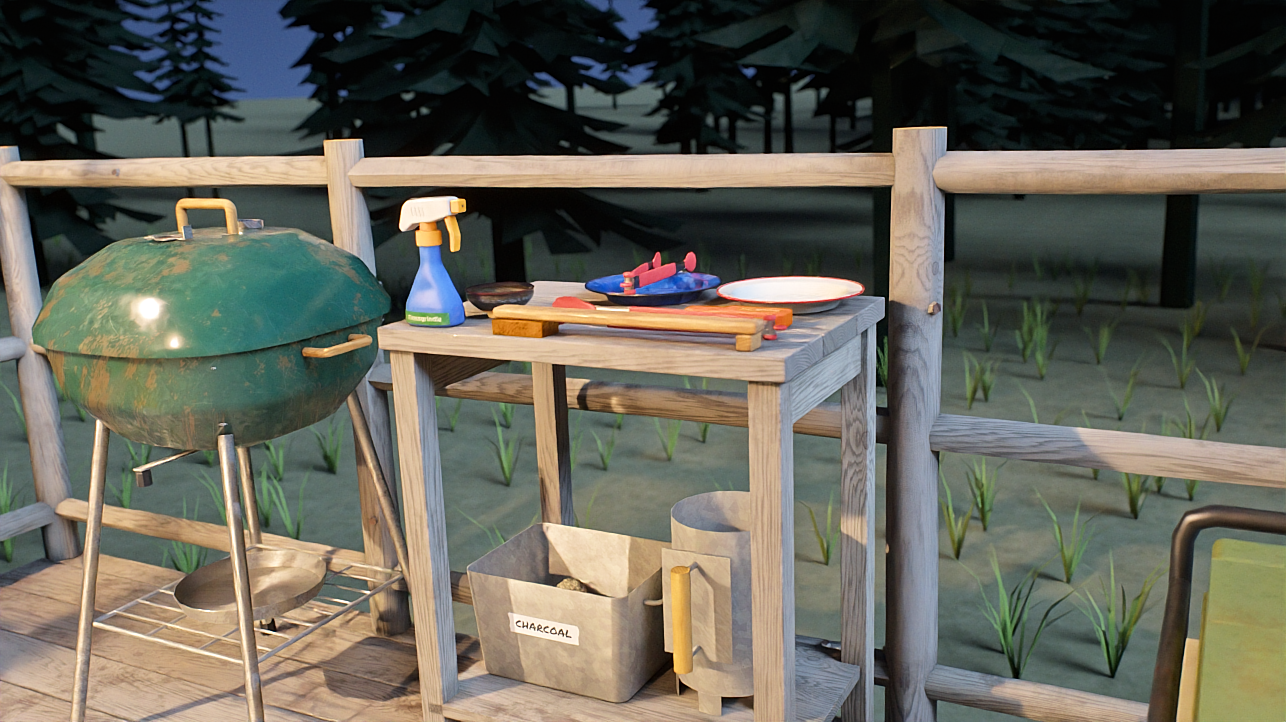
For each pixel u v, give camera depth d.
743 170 1.702
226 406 1.645
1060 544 3.821
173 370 1.608
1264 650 0.978
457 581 2.156
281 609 1.863
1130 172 1.458
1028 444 1.599
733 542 1.517
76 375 1.692
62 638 2.294
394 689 2.044
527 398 1.979
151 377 1.620
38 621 2.376
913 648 1.734
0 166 2.493
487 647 1.698
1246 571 1.134
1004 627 3.362
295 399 1.726
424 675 1.640
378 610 2.240
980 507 4.285
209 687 2.083
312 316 1.703
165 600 2.454
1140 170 1.453
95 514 1.838
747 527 1.677
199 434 1.686
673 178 1.757
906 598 1.717
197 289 1.614
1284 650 0.977
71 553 2.704
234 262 1.672
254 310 1.636
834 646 1.830
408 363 1.527
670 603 1.536
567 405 1.948
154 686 2.087
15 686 2.108
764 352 1.294
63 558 2.699
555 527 1.842
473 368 1.660
